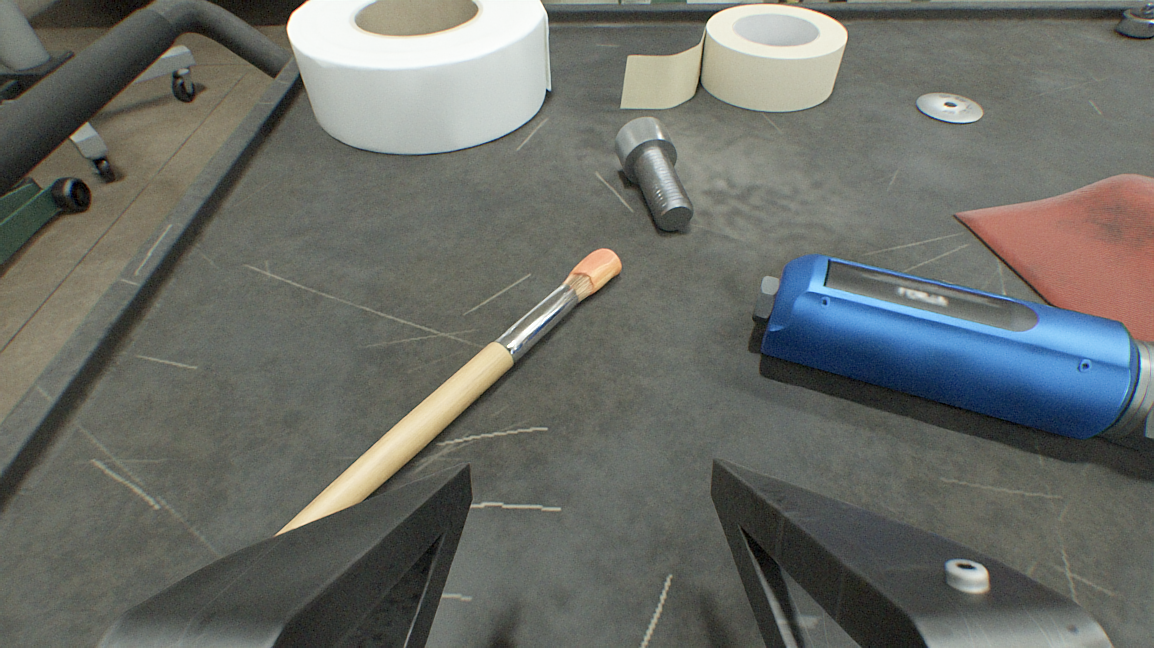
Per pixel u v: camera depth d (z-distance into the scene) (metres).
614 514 0.213
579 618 0.189
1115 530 0.206
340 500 0.205
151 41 0.414
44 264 1.557
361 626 0.109
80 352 0.251
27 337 1.384
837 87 0.426
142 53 0.405
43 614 0.192
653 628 0.187
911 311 0.217
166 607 0.072
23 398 0.236
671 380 0.252
